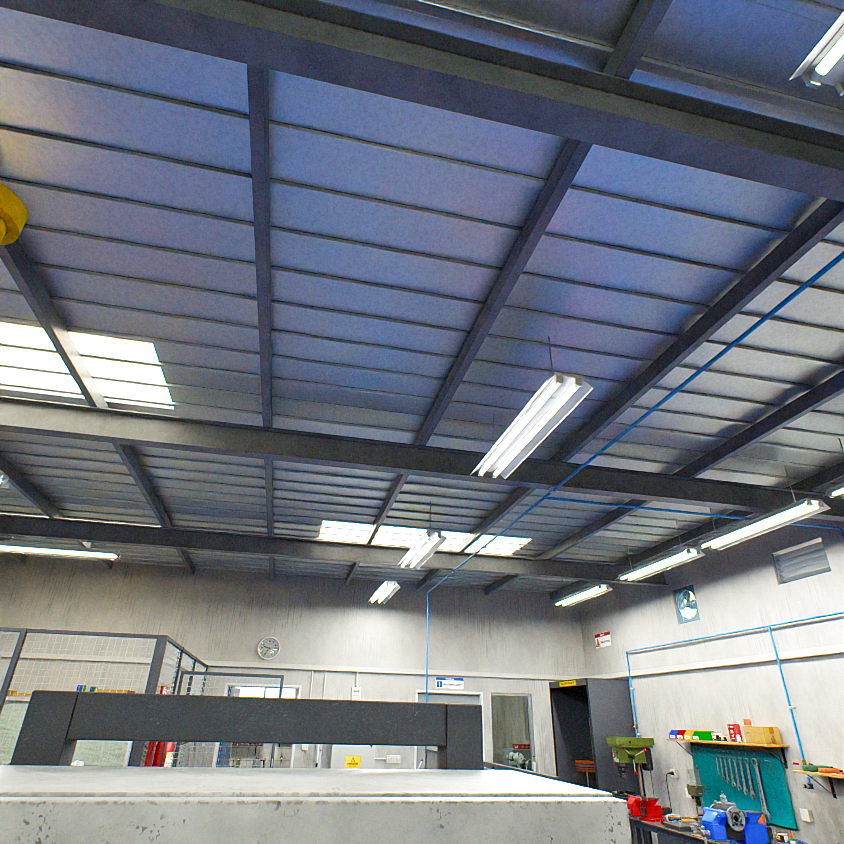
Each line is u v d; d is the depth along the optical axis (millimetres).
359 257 2589
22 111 1995
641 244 2479
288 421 4046
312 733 557
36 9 1408
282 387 3629
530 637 8672
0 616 7285
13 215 1554
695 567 6548
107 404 3830
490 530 6242
